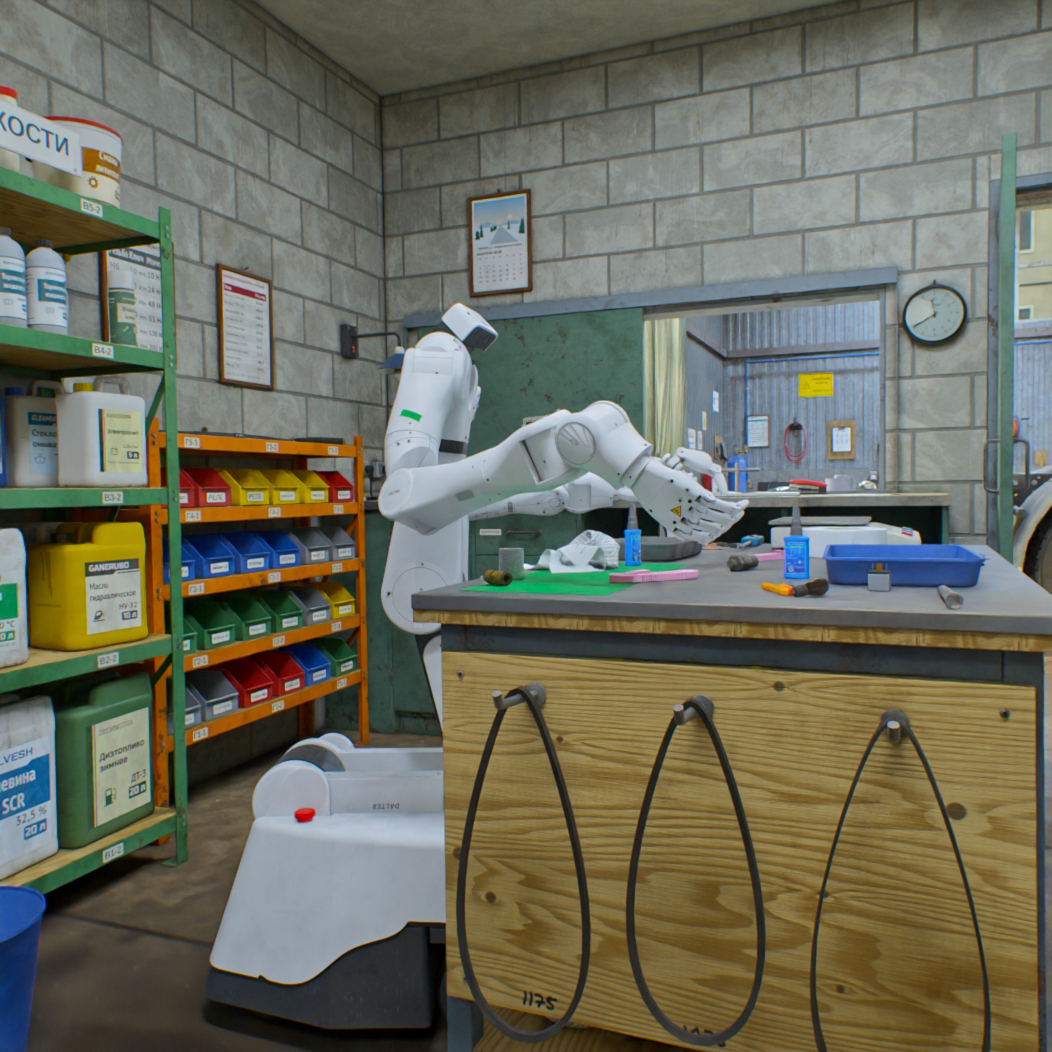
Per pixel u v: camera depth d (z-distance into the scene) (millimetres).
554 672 1225
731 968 1150
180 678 2534
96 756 2332
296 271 3778
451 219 4273
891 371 3587
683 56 3846
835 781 1095
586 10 3638
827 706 1095
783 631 1101
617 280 3987
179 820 2532
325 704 3961
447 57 4009
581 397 4034
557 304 4054
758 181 3750
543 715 1233
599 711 1203
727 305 3814
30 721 2184
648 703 1178
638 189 3937
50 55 2706
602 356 3992
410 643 3785
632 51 3926
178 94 3175
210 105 3317
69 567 2277
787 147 3703
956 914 1052
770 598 1174
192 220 3230
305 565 3334
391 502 1502
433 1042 1704
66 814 2283
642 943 1193
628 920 1130
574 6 3606
